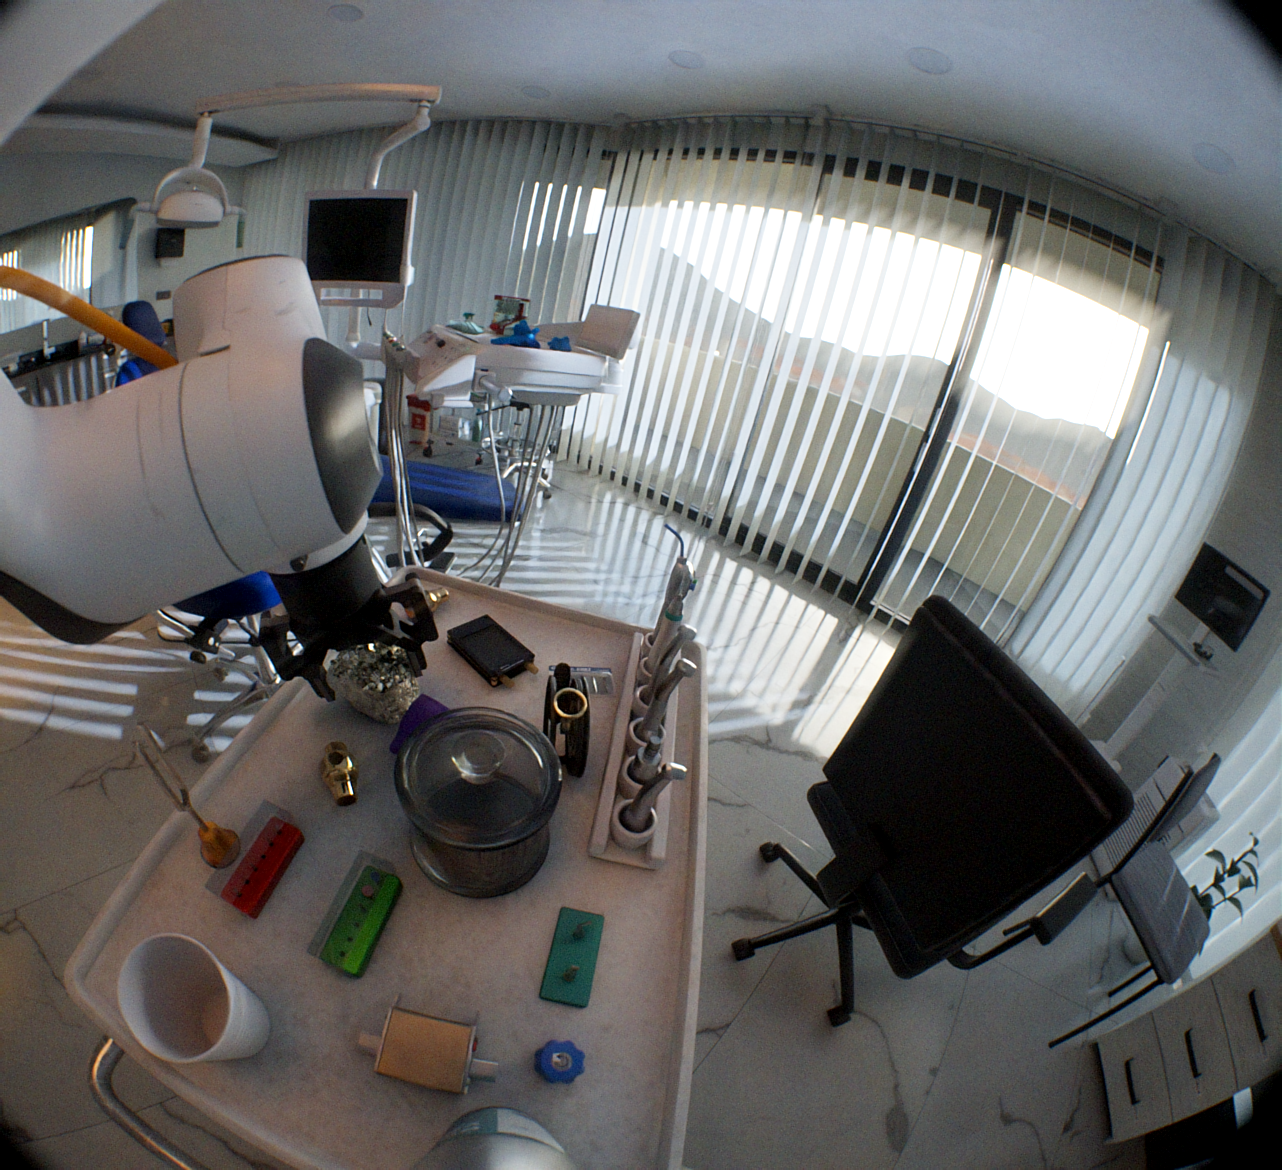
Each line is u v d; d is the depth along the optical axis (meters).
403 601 0.348
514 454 2.924
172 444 0.110
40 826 0.548
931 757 0.555
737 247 2.294
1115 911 0.895
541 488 3.184
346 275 1.446
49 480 0.084
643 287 2.744
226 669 1.242
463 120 2.527
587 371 1.029
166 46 0.666
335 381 0.148
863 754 0.699
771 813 1.322
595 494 3.283
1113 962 0.710
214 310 0.136
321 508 0.151
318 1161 0.083
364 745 0.358
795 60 1.260
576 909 0.279
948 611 0.577
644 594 2.287
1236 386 0.804
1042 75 0.620
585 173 2.674
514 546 1.391
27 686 0.826
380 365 3.613
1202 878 0.664
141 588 0.120
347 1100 0.129
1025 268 2.462
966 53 0.746
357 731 0.368
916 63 0.951
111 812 0.720
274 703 0.345
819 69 1.271
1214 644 1.032
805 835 1.261
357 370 0.165
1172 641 0.994
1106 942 0.791
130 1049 0.080
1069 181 1.122
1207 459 1.025
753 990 0.832
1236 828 0.605
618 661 0.530
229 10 0.642
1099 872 1.061
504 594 0.568
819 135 1.846
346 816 0.298
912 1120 0.476
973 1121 0.420
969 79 0.884
